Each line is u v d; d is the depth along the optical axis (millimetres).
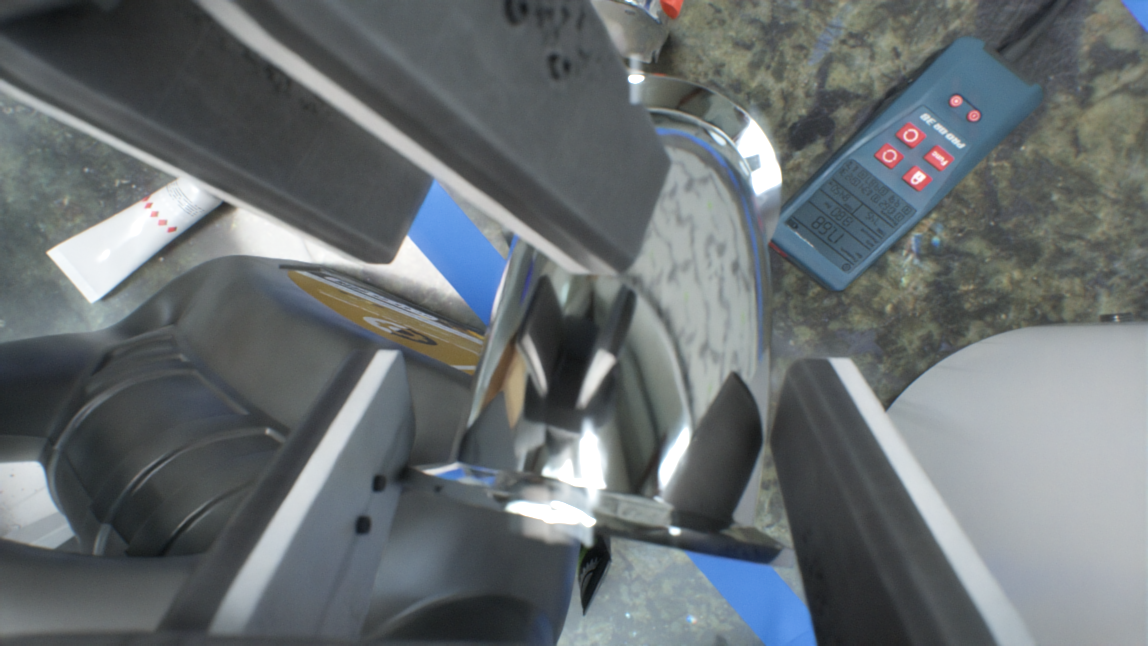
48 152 371
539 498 91
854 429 90
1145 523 197
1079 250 371
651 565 390
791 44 362
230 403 204
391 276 376
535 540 186
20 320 380
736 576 390
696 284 110
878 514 76
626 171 84
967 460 284
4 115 370
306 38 52
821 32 362
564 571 197
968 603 65
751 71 364
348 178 105
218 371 219
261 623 67
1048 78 363
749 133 153
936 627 63
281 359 210
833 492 85
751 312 115
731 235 120
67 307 379
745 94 365
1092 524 211
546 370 105
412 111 60
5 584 127
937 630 63
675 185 123
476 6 61
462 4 60
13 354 213
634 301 107
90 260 367
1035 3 360
